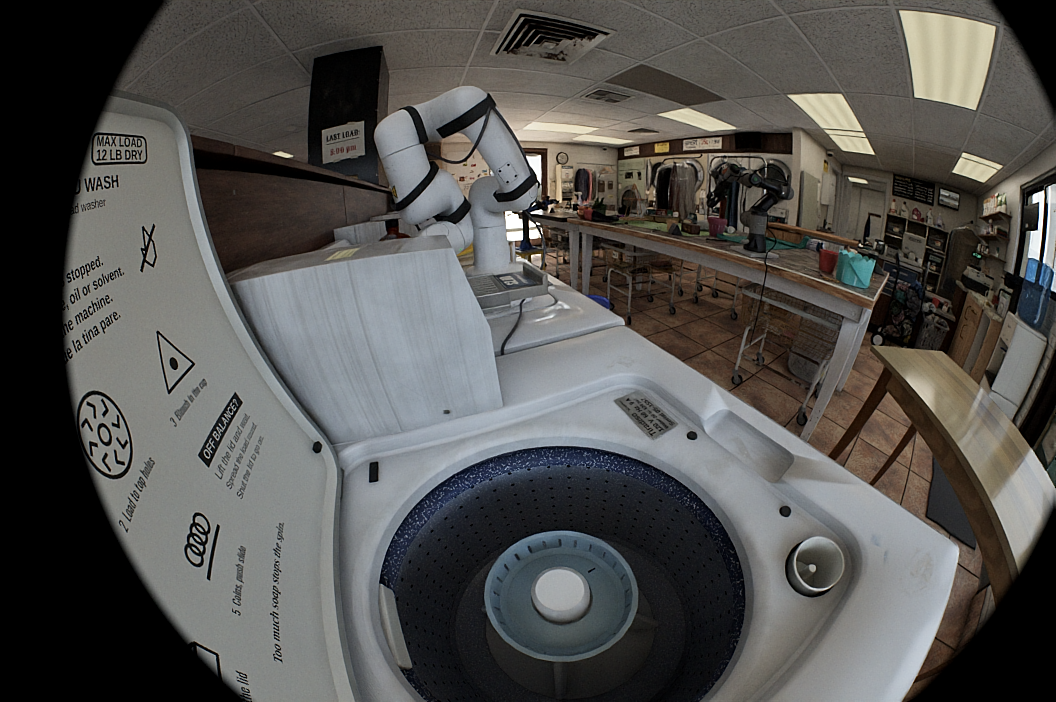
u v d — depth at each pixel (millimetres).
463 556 414
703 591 322
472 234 547
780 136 2985
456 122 373
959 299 1226
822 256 1065
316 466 190
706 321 2690
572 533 279
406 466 261
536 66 1843
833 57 897
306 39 640
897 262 1675
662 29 1209
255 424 131
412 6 780
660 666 247
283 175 387
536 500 492
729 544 228
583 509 516
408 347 260
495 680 216
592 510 513
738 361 1693
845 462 991
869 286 885
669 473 294
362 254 232
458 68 1686
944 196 1842
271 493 112
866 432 1121
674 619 345
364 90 1132
